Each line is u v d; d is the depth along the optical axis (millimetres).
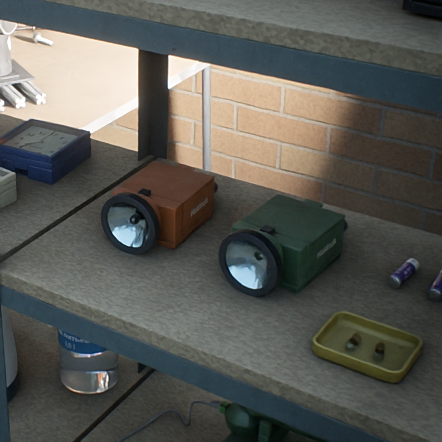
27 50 2276
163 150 1356
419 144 2312
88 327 1049
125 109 1975
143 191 1138
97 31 893
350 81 761
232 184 1283
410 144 2326
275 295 1047
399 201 2398
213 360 959
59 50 2270
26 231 1184
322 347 938
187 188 1159
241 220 1087
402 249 1125
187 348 974
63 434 1392
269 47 793
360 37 748
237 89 2559
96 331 1043
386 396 894
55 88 2054
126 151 1382
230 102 2587
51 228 1204
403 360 936
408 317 1005
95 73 2128
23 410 1440
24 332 1616
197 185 1165
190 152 2727
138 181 1178
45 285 1076
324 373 926
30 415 1430
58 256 1130
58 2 909
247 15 804
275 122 2527
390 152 2364
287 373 928
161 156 1362
